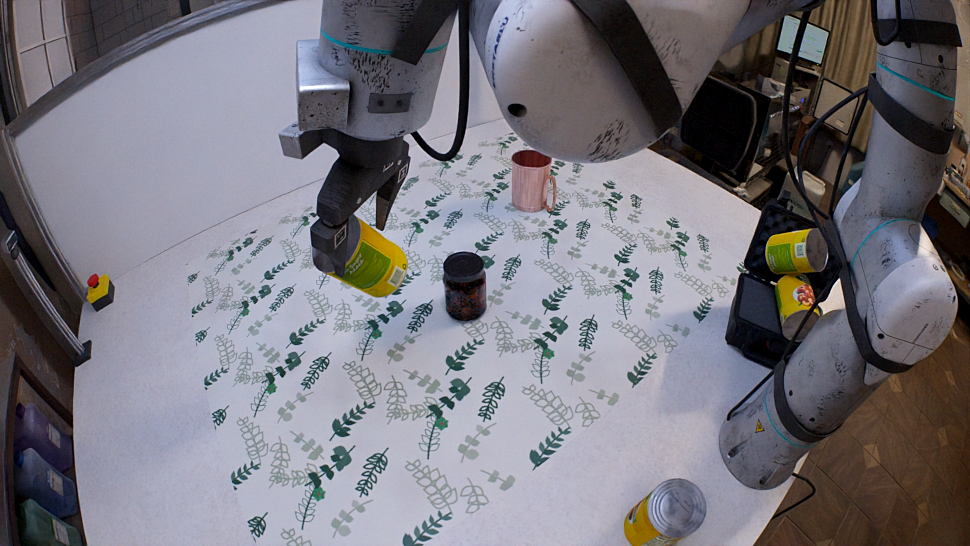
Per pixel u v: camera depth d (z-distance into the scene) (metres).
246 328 0.708
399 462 0.532
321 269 0.441
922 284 0.203
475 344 0.690
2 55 0.443
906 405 1.224
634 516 0.423
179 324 0.708
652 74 0.147
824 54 2.195
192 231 0.931
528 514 0.476
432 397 0.613
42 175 0.526
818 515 0.992
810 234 0.543
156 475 0.460
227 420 0.559
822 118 0.314
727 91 1.649
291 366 0.648
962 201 1.339
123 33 2.405
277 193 1.053
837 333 0.320
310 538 0.436
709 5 0.125
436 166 1.148
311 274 0.820
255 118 0.895
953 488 0.727
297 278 0.811
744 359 0.642
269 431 0.553
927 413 1.138
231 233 0.940
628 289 0.781
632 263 0.837
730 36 0.141
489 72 0.165
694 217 0.966
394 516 0.471
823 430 0.359
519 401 0.607
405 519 0.469
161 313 0.728
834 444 1.199
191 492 0.454
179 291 0.781
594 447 0.546
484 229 0.925
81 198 0.647
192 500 0.445
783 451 0.414
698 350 0.665
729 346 0.667
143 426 0.523
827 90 2.260
